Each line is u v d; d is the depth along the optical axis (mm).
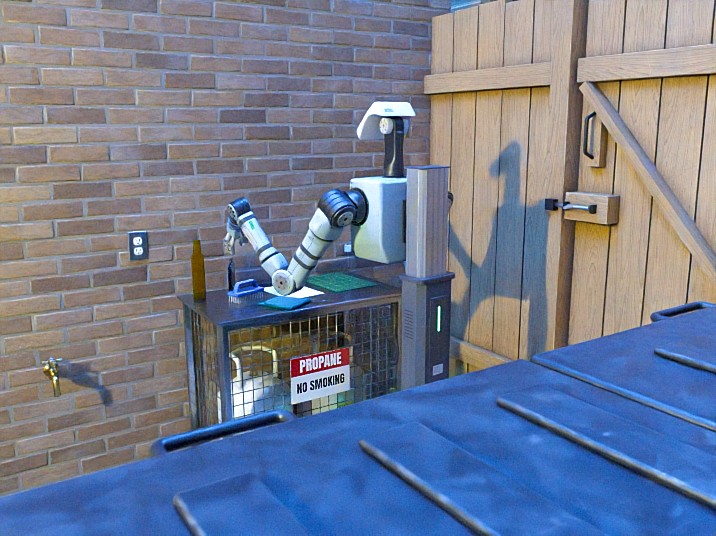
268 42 2643
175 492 606
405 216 2093
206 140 2574
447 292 2107
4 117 2180
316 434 721
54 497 597
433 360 2112
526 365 928
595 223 2410
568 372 913
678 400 804
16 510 576
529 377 883
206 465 655
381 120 2128
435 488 589
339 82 2848
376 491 606
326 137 2859
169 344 2634
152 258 2534
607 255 2384
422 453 653
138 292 2527
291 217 2836
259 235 2237
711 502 570
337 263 3001
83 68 2289
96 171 2369
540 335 2612
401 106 2138
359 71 2895
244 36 2582
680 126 2089
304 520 561
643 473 627
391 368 2713
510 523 535
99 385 2508
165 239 2550
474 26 2822
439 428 734
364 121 2123
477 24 2806
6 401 2334
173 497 597
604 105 2267
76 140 2315
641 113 2201
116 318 2501
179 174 2537
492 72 2709
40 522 558
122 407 2571
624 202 2297
